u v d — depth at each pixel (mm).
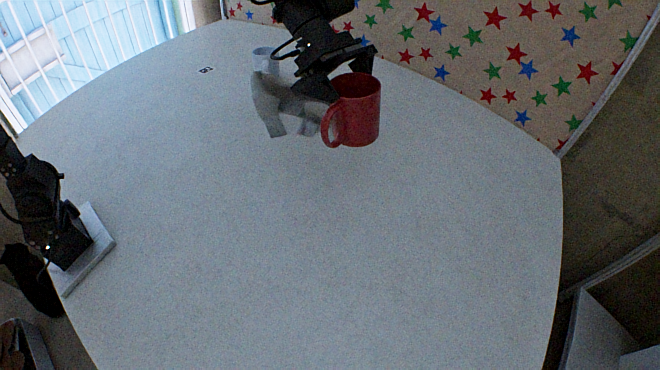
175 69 804
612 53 366
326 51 302
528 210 537
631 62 328
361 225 481
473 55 689
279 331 372
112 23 828
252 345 357
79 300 354
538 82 599
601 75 431
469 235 485
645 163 561
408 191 534
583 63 454
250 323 374
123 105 677
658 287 704
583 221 940
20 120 682
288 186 519
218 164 542
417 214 503
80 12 749
